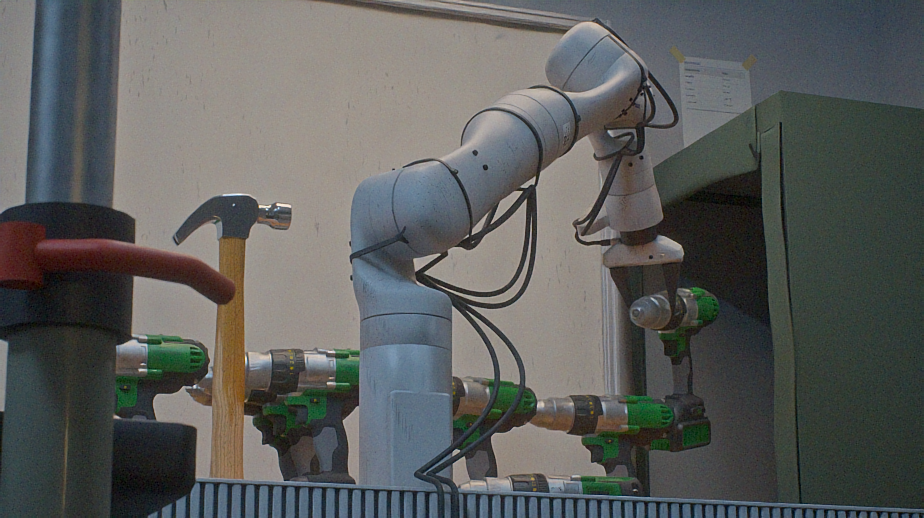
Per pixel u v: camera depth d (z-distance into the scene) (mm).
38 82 750
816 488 2711
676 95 3487
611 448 2546
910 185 2898
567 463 2998
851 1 3683
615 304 3073
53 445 705
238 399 1941
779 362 2785
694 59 3519
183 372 2197
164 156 2888
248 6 2999
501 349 3007
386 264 1892
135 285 2826
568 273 3081
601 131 2521
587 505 1806
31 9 2866
